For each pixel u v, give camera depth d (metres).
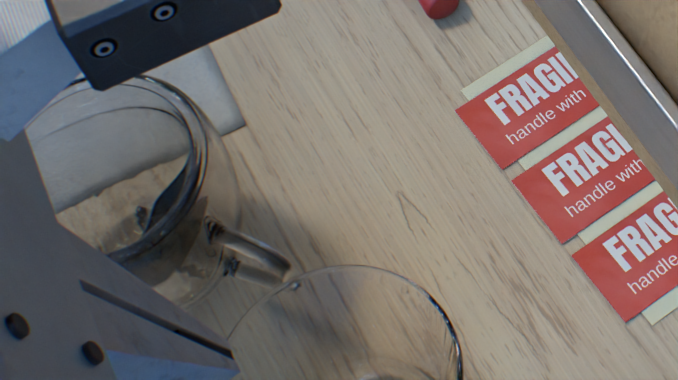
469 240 0.600
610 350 0.573
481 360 0.571
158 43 0.266
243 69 0.647
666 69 0.298
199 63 0.649
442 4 0.649
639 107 0.305
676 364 0.570
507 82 0.640
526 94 0.636
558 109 0.632
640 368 0.569
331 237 0.601
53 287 0.312
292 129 0.630
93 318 0.350
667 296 0.584
